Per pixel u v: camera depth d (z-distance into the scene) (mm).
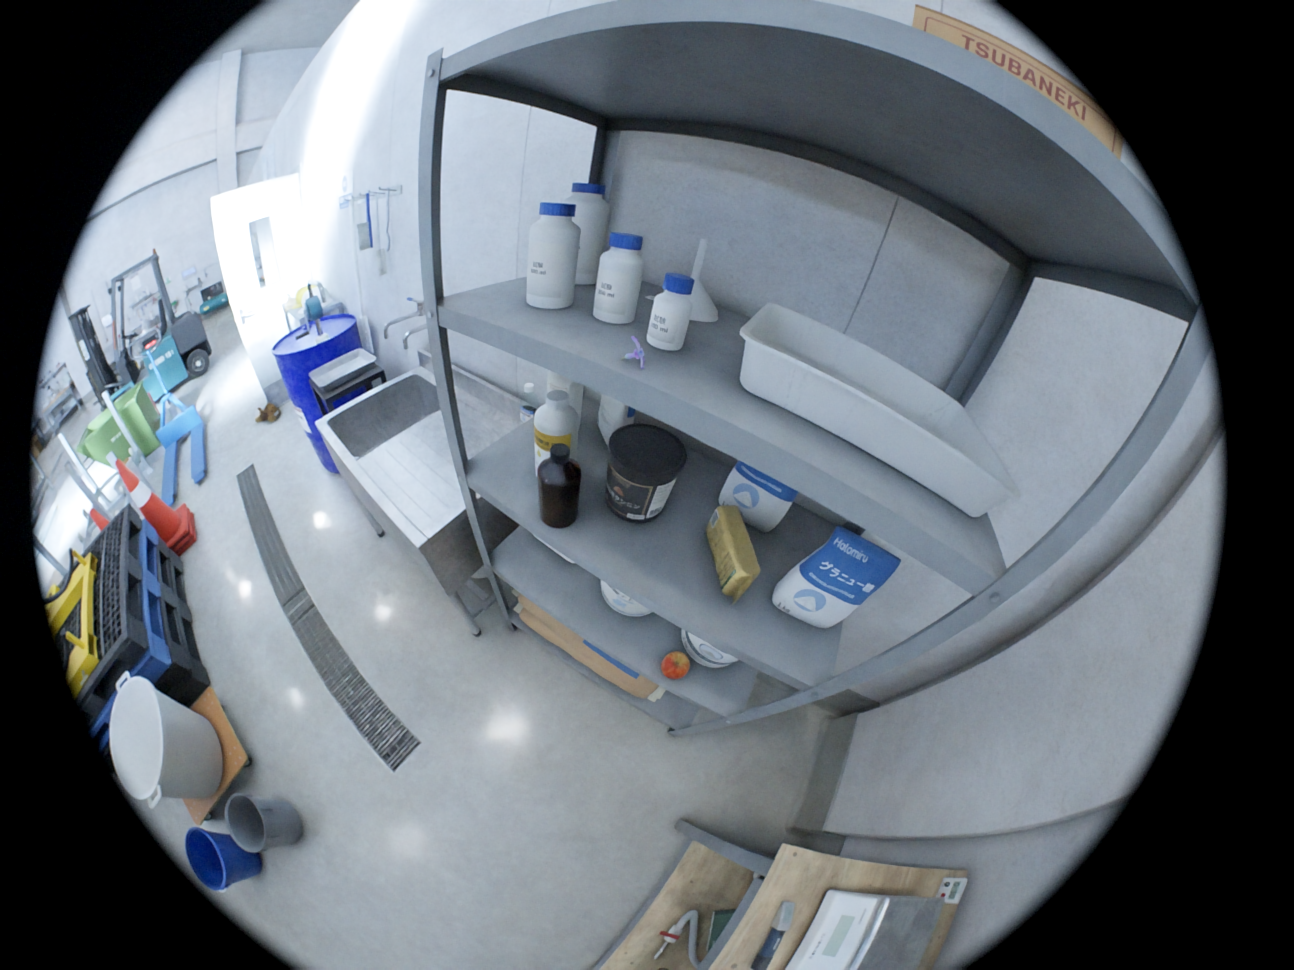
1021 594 540
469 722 1091
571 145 599
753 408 347
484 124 631
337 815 588
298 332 1410
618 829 870
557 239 399
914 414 465
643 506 665
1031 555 180
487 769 965
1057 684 293
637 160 568
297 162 1183
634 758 1108
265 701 780
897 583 802
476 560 1092
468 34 404
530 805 893
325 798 618
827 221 472
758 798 989
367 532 1613
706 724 882
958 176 199
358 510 1697
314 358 1299
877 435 308
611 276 412
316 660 1051
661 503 685
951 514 282
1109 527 287
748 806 962
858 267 491
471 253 960
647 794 995
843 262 502
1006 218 200
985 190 181
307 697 901
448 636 1343
